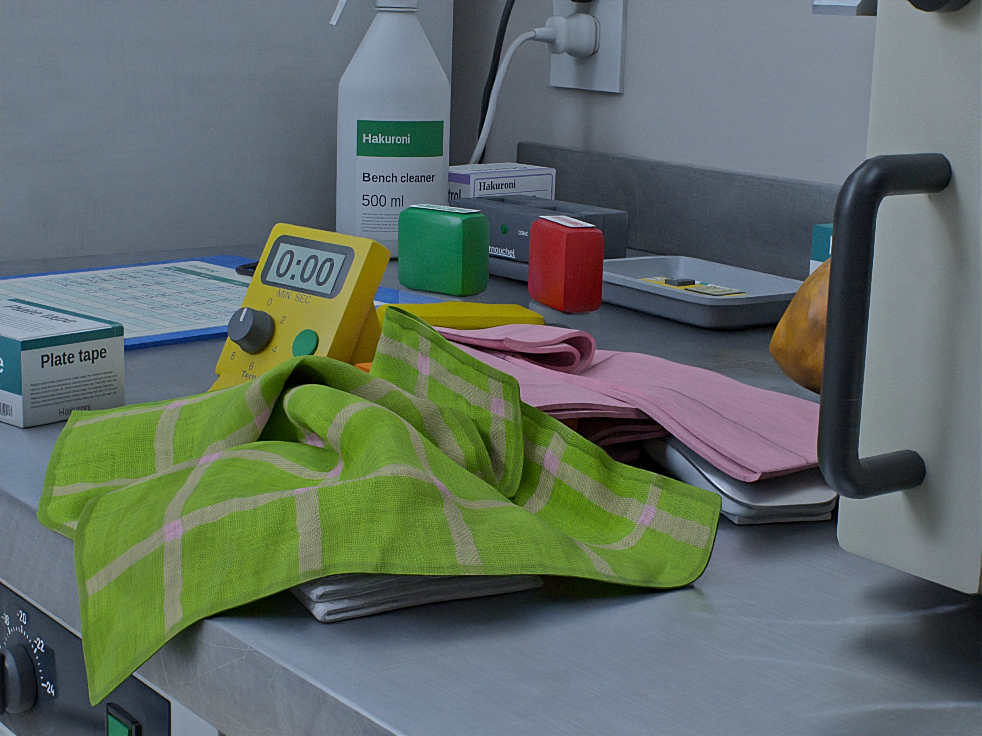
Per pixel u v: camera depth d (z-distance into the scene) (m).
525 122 1.480
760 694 0.505
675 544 0.615
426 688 0.501
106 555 0.605
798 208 1.227
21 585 0.667
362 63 1.252
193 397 0.717
